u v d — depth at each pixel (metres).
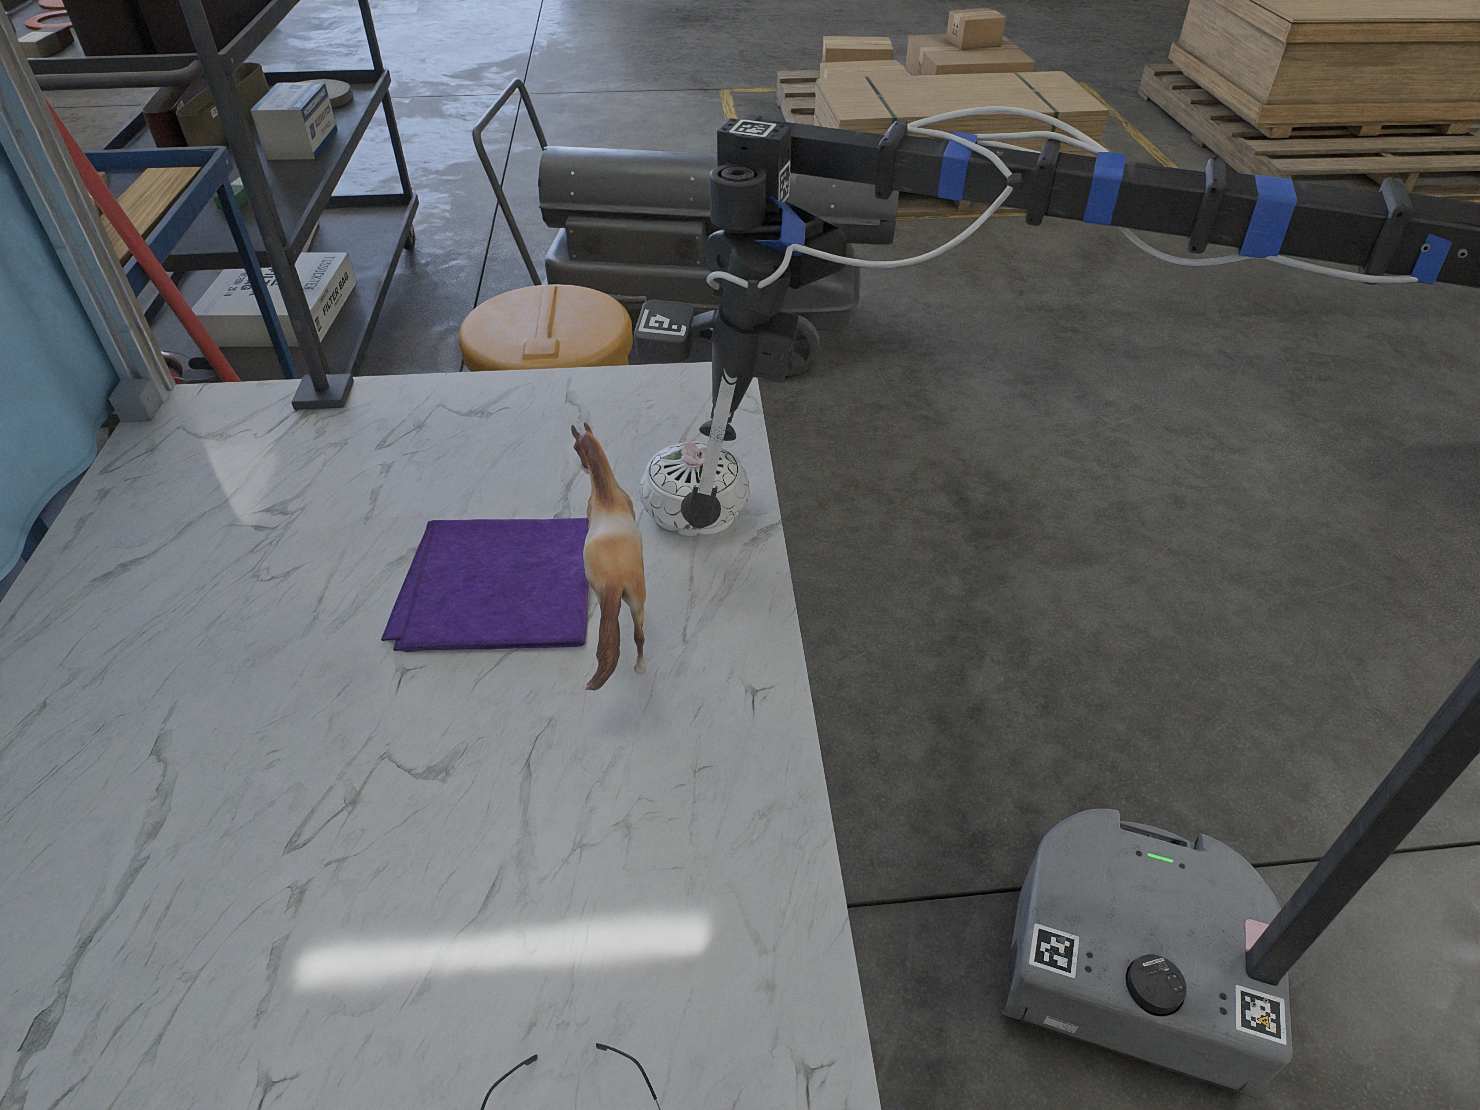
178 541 0.998
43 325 1.046
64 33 1.848
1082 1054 1.350
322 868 0.733
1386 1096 1.313
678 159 2.452
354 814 0.767
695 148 3.796
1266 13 3.456
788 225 0.758
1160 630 1.943
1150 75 4.230
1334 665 1.880
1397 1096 1.313
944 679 1.844
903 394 2.551
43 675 0.866
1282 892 1.531
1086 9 5.388
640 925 0.703
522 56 4.639
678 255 2.483
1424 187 3.569
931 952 1.456
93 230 1.056
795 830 0.761
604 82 4.368
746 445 1.129
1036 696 1.816
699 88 4.321
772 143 0.749
